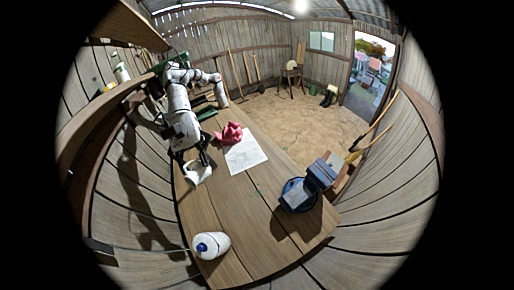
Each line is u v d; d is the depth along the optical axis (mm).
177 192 503
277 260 252
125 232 110
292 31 2007
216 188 504
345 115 1934
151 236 206
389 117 613
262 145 640
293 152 1562
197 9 907
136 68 453
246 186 493
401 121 264
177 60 523
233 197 464
